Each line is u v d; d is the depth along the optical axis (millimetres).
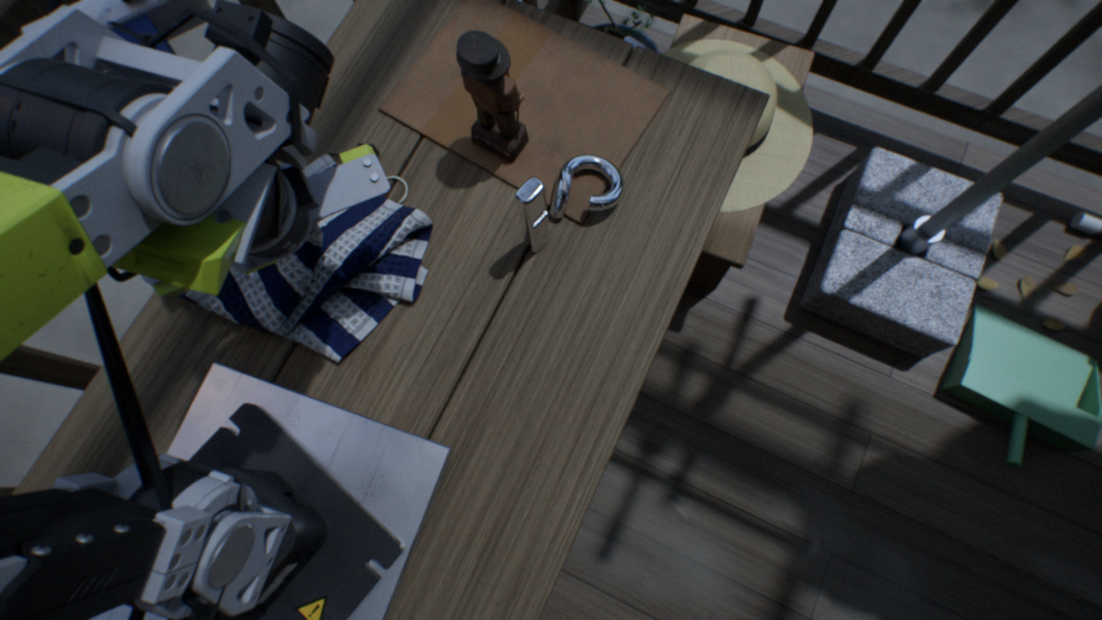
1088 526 1139
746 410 1215
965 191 1007
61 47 258
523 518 504
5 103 227
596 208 555
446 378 539
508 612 484
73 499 308
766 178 1087
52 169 220
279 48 314
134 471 354
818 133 1390
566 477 513
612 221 579
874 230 1190
